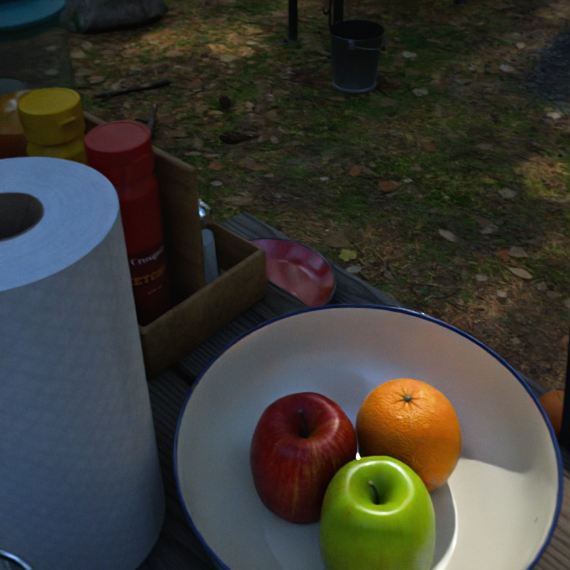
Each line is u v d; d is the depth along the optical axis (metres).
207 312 0.638
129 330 0.404
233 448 0.530
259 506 0.513
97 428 0.398
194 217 0.591
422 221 2.195
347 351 0.583
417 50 3.277
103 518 0.434
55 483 0.400
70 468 0.399
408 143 2.585
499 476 0.507
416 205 2.270
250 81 3.021
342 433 0.479
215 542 0.462
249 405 0.554
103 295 0.368
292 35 3.362
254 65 3.151
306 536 0.495
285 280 1.227
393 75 3.061
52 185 0.397
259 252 0.668
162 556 0.487
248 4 3.796
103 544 0.444
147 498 0.467
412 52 3.255
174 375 0.619
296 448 0.468
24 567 0.321
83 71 3.111
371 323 0.574
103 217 0.372
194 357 0.635
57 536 0.424
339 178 2.402
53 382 0.365
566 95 2.893
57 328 0.351
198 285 0.630
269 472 0.475
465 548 0.481
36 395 0.364
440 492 0.521
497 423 0.526
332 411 0.491
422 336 0.564
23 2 0.696
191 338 0.634
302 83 3.002
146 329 0.587
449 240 2.116
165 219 0.621
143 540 0.476
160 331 0.598
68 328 0.355
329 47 3.313
